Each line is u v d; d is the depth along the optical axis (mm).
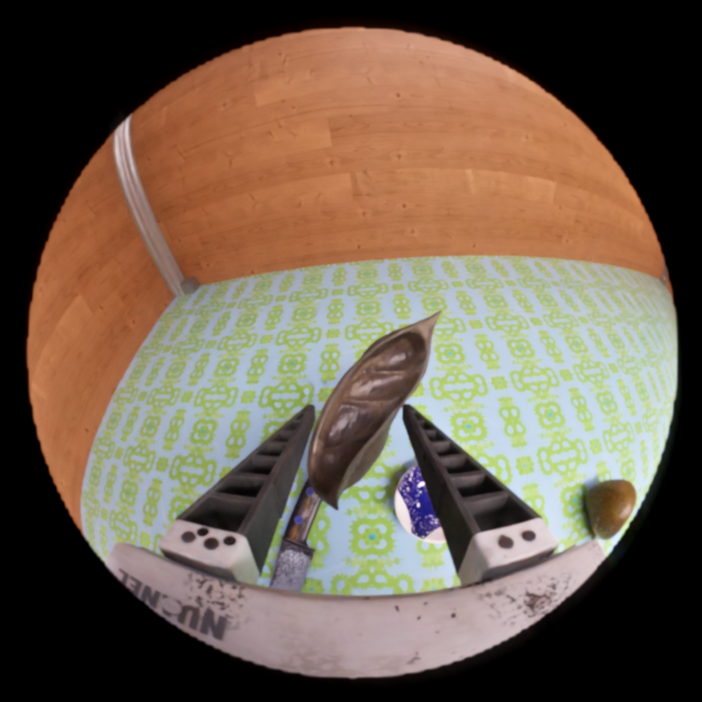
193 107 312
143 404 398
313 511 253
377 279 554
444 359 387
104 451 330
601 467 226
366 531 244
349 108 360
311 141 411
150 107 255
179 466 312
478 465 92
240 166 439
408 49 238
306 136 402
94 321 377
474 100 316
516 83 239
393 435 318
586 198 413
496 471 265
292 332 472
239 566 50
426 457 108
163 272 583
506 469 264
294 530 240
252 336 480
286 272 629
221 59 209
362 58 269
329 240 578
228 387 402
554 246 536
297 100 343
